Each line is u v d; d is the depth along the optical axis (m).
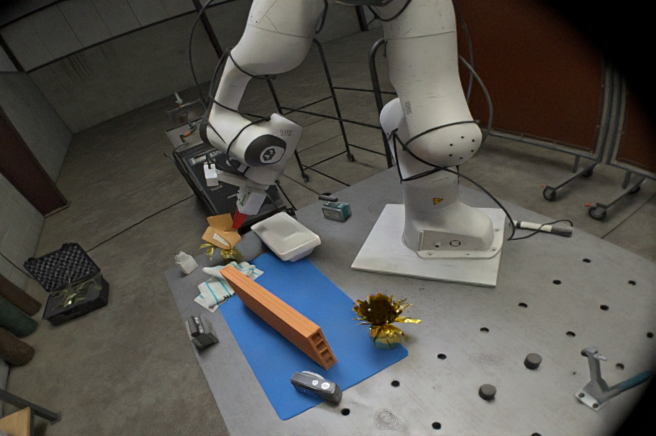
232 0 9.706
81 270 2.503
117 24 9.055
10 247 3.109
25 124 5.966
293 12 0.472
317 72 7.100
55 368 1.992
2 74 6.211
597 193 1.893
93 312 2.354
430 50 0.477
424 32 0.459
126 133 7.460
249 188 0.825
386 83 4.990
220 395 0.657
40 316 2.503
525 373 0.523
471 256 0.737
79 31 8.758
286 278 0.875
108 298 2.441
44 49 8.660
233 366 0.705
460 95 0.525
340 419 0.556
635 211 1.688
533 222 0.790
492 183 2.273
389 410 0.545
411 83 0.523
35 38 8.375
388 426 0.524
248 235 1.098
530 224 0.767
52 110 9.305
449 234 0.731
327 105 4.809
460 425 0.491
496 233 0.769
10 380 2.006
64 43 8.790
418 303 0.704
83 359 1.993
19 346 2.055
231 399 0.643
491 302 0.653
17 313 2.256
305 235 0.873
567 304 0.595
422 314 0.679
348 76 6.020
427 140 0.539
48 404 1.767
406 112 0.556
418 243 0.774
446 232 0.729
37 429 1.640
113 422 1.574
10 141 3.762
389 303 0.582
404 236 0.830
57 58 8.834
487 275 0.693
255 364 0.691
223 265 1.003
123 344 2.008
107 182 4.777
